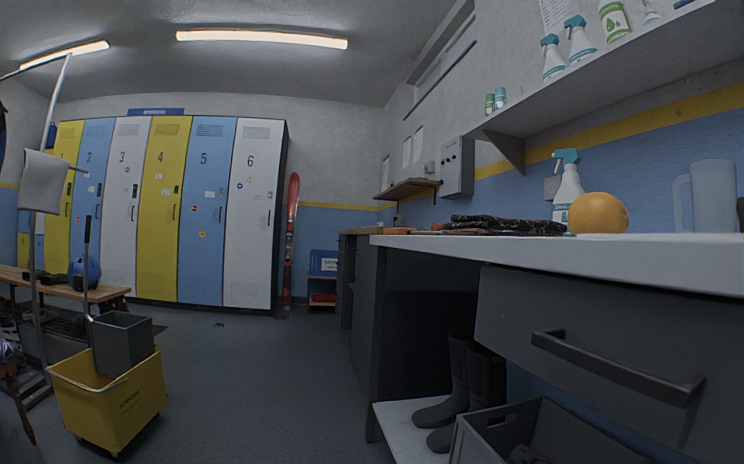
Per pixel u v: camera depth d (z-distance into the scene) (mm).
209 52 2368
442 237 521
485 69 1425
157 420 954
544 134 1023
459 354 947
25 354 869
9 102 1551
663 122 543
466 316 1369
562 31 867
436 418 928
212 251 2708
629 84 578
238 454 898
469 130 1136
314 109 3566
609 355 201
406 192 2380
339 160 3649
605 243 207
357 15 1981
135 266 2504
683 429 113
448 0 1734
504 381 840
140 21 1667
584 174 838
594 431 534
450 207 1806
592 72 582
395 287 1284
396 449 802
